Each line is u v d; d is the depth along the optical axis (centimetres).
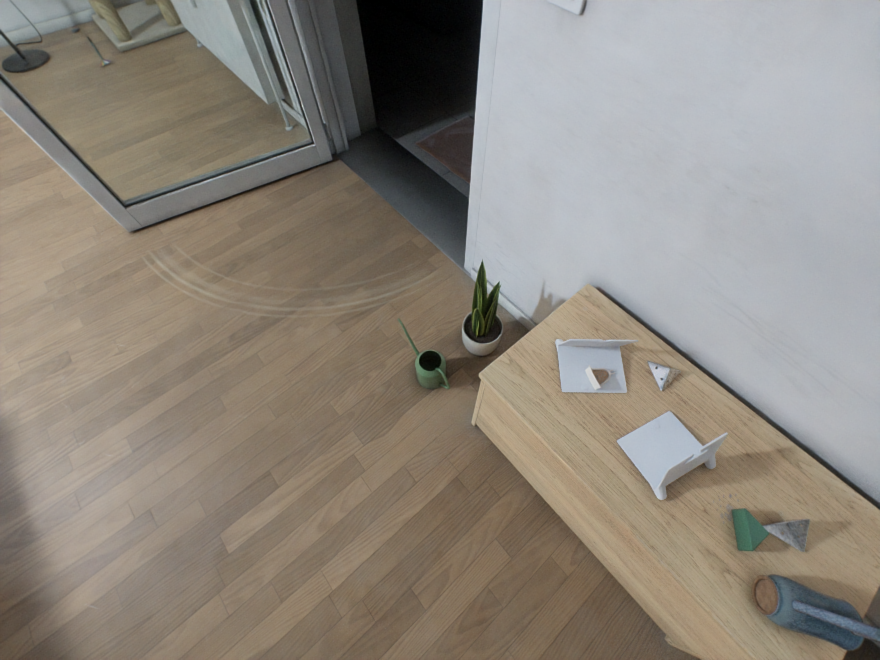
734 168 64.5
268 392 137.4
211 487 121.7
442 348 146.1
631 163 78.2
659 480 78.3
